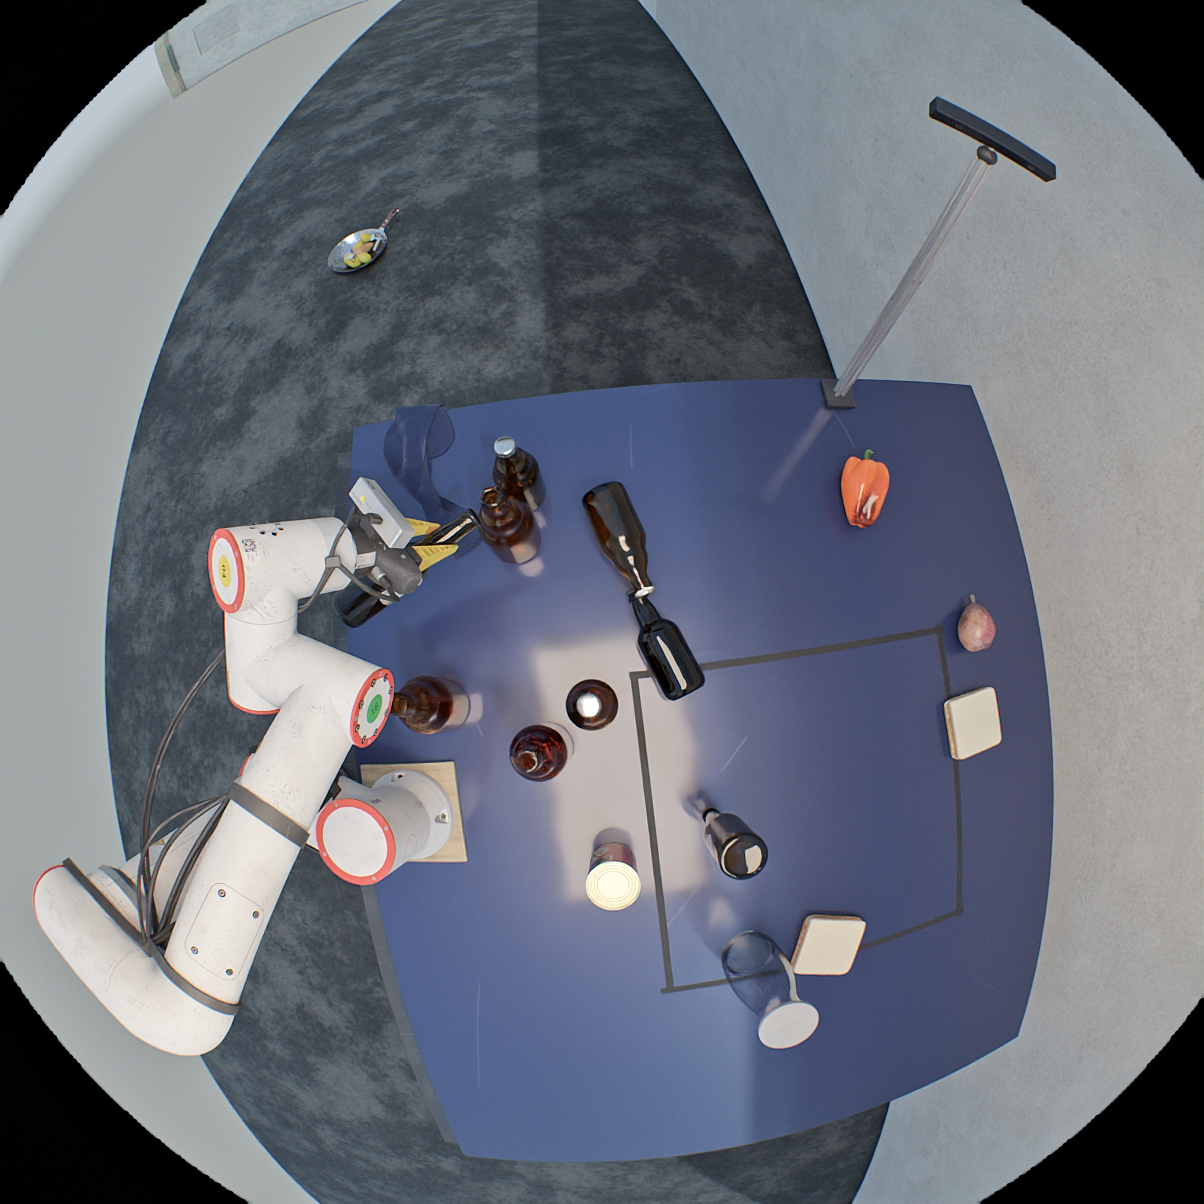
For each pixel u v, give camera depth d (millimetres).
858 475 835
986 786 792
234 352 1994
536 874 775
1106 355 634
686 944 748
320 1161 1103
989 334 990
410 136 2354
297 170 2346
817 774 807
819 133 1423
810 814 793
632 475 911
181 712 439
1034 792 784
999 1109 597
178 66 2957
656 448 922
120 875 296
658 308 1986
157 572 1766
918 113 861
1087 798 776
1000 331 946
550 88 2461
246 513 1814
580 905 764
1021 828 770
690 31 2217
